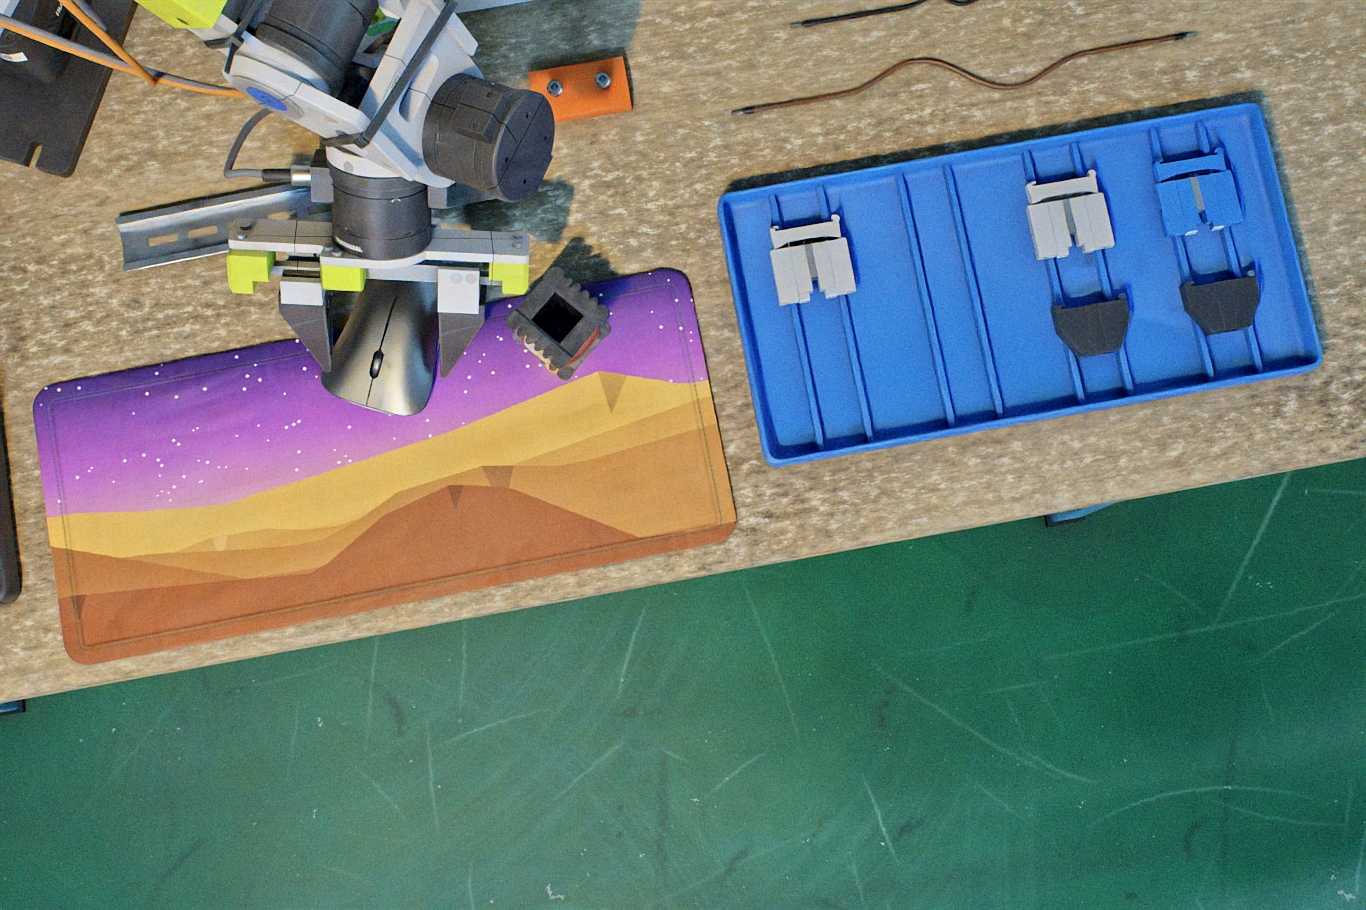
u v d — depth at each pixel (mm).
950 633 1700
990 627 1701
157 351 929
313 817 1669
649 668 1694
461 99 746
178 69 956
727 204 938
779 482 918
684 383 924
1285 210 923
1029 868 1662
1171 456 921
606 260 938
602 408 922
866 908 1656
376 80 728
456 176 773
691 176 947
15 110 942
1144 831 1668
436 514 912
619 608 1704
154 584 905
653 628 1700
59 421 920
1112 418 924
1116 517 1720
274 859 1662
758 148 949
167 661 902
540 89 944
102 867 1661
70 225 941
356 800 1672
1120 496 917
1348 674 1694
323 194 818
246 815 1669
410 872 1661
